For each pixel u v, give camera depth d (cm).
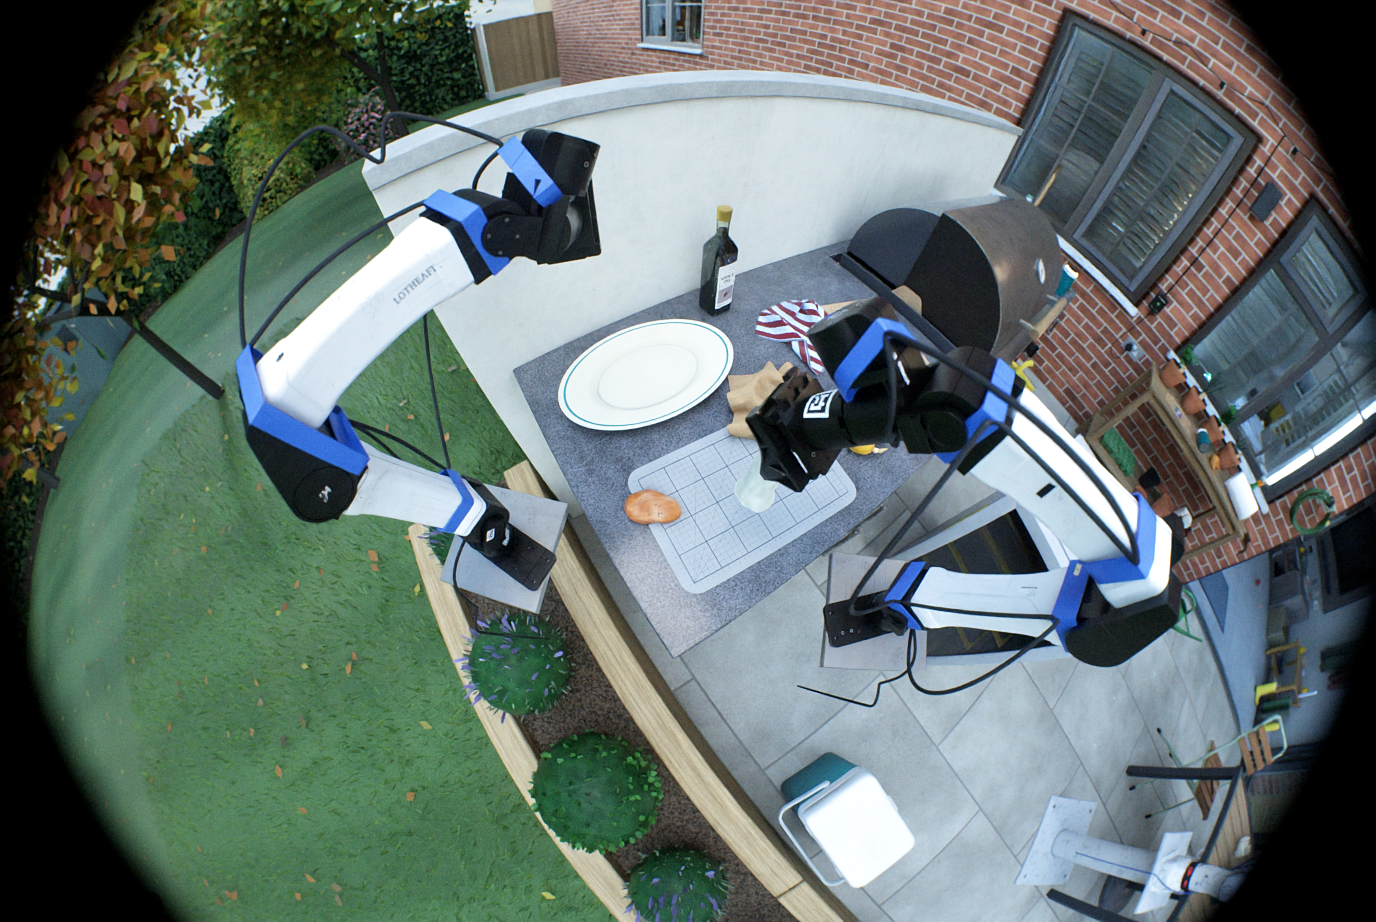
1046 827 78.6
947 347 84.2
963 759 105.1
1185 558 106.7
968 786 98.5
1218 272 67.9
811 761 110.4
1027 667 121.7
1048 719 107.7
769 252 95.0
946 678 123.4
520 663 74.6
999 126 91.4
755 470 48.0
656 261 77.6
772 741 114.8
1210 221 60.4
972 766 102.9
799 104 59.5
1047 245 79.5
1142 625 14.1
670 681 125.4
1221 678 86.3
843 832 73.5
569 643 99.5
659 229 71.0
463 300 58.1
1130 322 131.5
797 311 86.1
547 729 86.8
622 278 76.2
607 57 404.2
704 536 61.5
